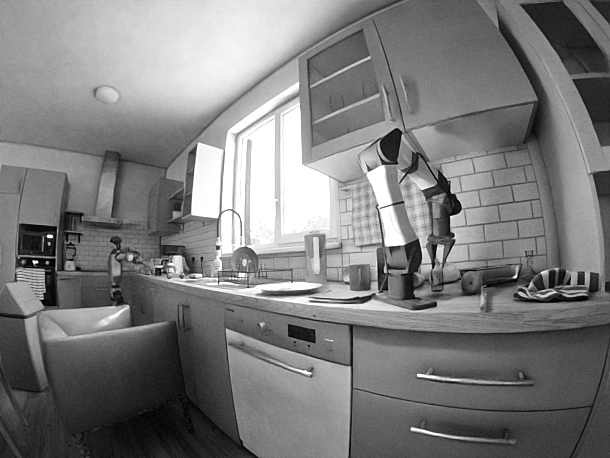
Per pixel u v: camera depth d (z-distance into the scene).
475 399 0.329
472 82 0.558
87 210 2.579
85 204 2.554
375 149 0.521
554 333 0.252
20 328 0.779
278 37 1.414
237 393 0.843
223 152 2.212
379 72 0.788
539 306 0.287
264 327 0.717
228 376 0.888
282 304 0.667
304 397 0.612
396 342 0.460
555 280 0.329
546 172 0.625
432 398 0.388
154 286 1.694
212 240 2.219
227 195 2.188
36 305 1.009
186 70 1.618
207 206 2.043
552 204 0.612
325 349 0.574
